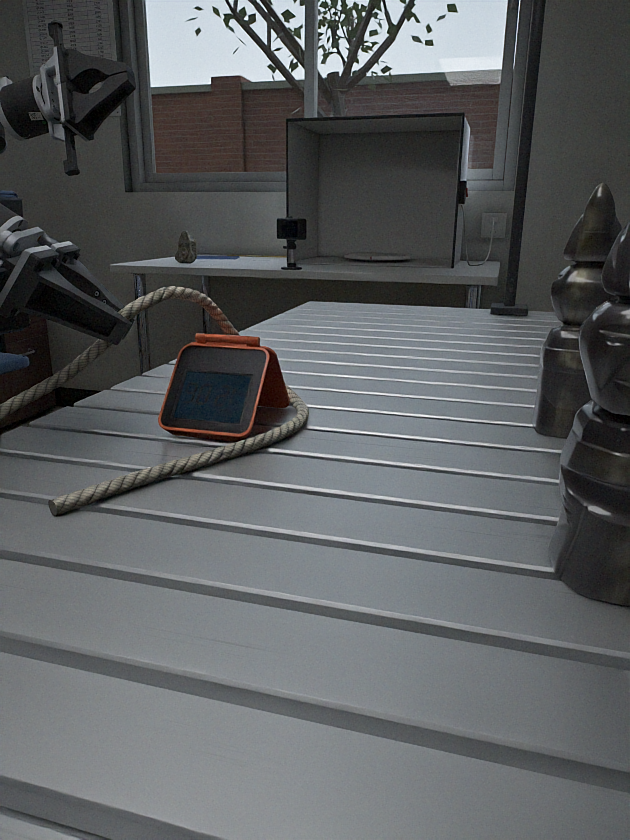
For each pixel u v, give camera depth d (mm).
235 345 492
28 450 448
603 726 209
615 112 2176
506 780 189
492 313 1080
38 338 2931
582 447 274
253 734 205
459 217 2173
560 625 260
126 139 2733
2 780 189
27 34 2673
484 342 841
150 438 480
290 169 2145
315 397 583
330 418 523
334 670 234
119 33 2619
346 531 336
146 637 251
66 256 462
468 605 273
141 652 242
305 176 2308
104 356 3024
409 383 633
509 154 2356
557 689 225
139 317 2221
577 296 451
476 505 367
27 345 2866
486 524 345
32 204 2901
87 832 185
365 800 182
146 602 274
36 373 2939
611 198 432
